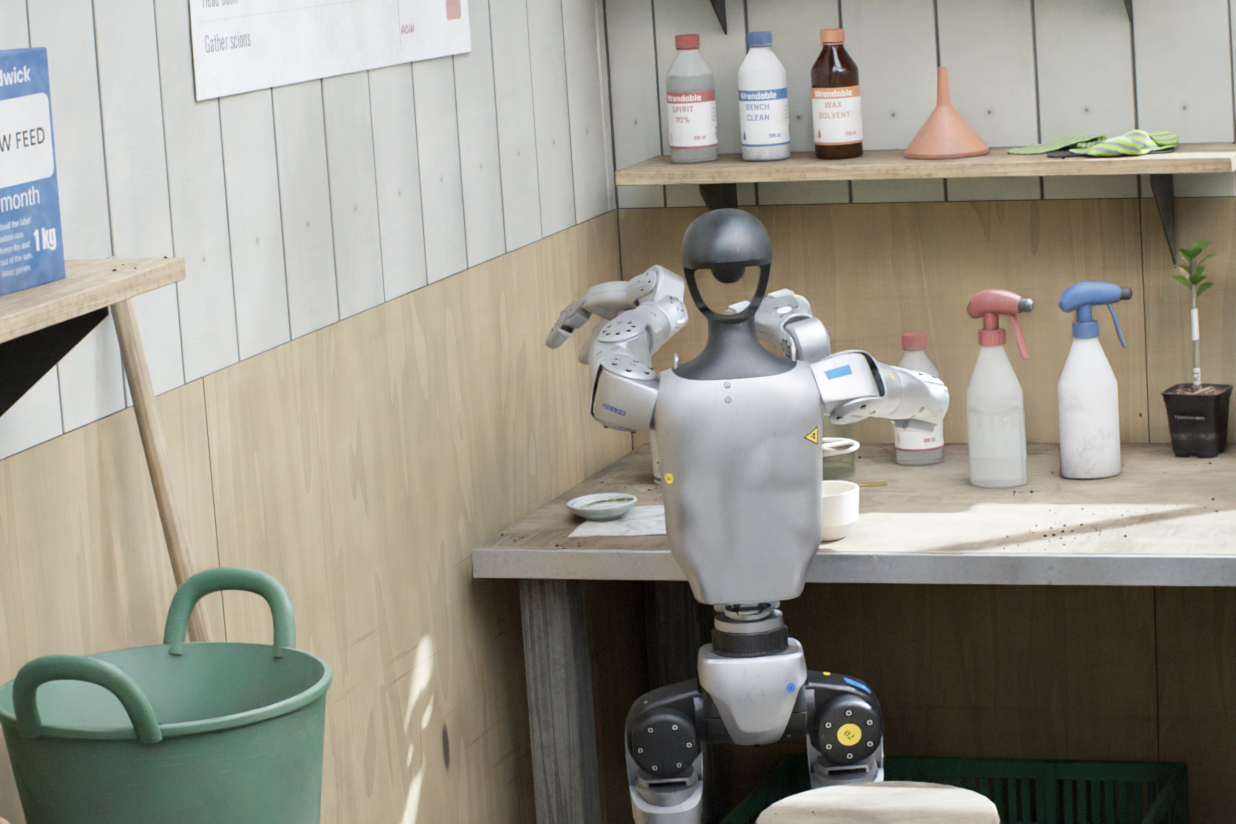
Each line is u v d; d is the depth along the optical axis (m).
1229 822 5.054
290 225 4.077
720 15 5.044
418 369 4.451
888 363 5.094
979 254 5.017
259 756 3.116
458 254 4.585
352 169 4.250
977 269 5.023
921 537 4.454
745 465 4.210
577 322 4.686
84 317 3.229
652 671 5.312
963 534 4.454
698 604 5.137
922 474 4.860
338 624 4.207
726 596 4.250
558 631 4.615
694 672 5.159
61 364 3.538
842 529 4.461
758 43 4.944
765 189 5.107
